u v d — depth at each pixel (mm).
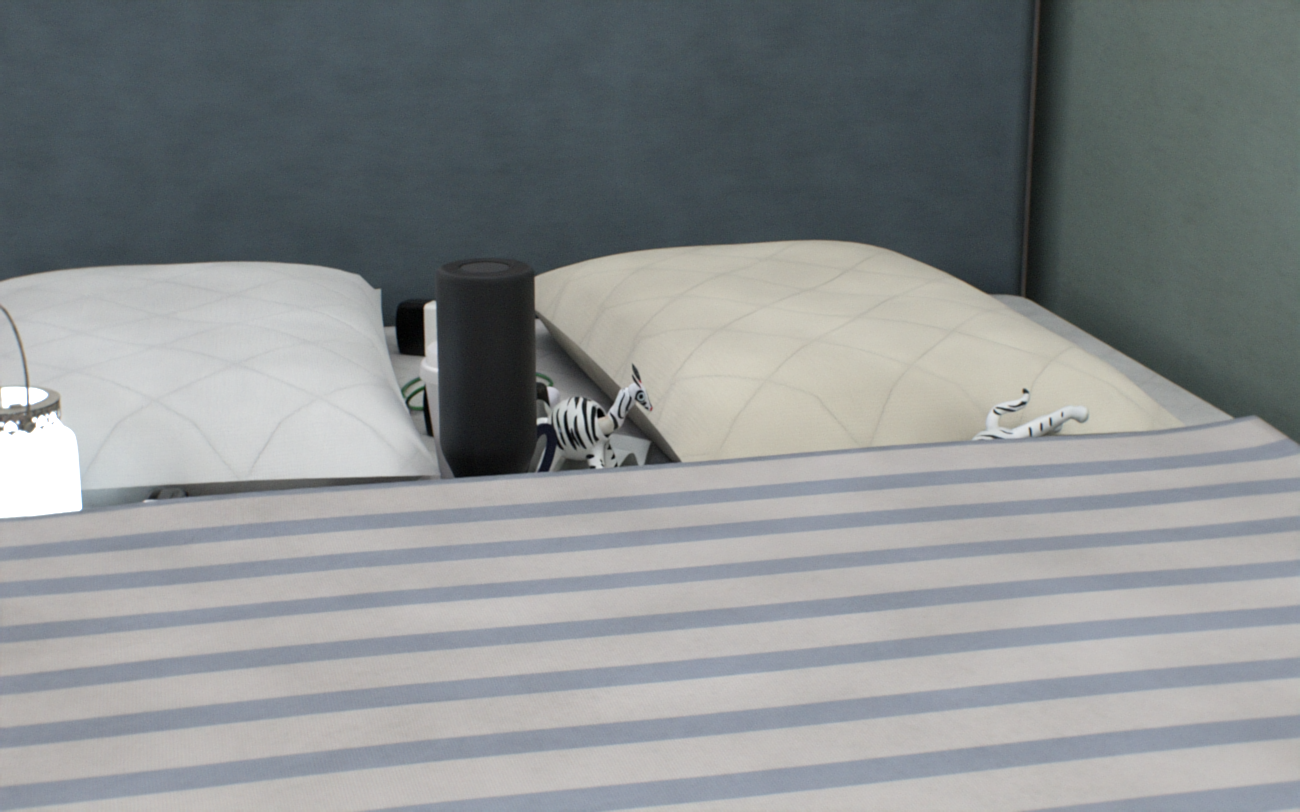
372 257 2401
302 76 2331
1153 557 1423
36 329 1905
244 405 1737
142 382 1758
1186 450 1652
